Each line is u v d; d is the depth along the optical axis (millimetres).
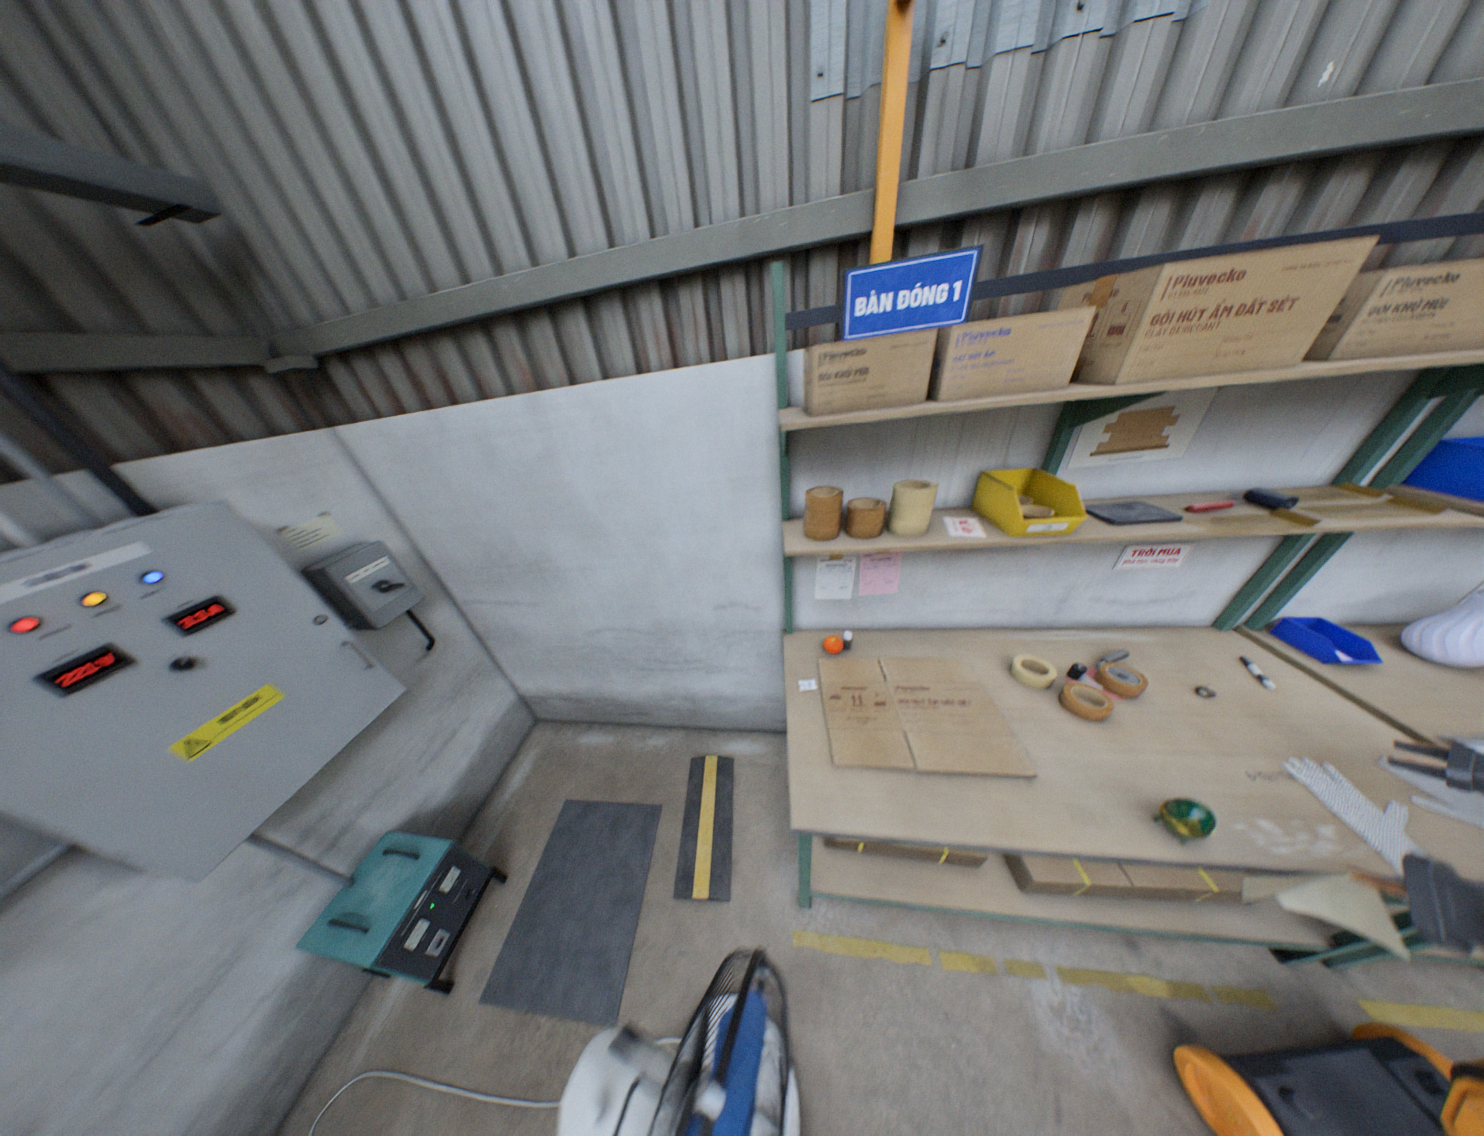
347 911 1131
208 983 919
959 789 897
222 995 941
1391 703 917
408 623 1508
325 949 1052
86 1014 742
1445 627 963
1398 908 981
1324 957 975
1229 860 708
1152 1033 978
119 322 878
